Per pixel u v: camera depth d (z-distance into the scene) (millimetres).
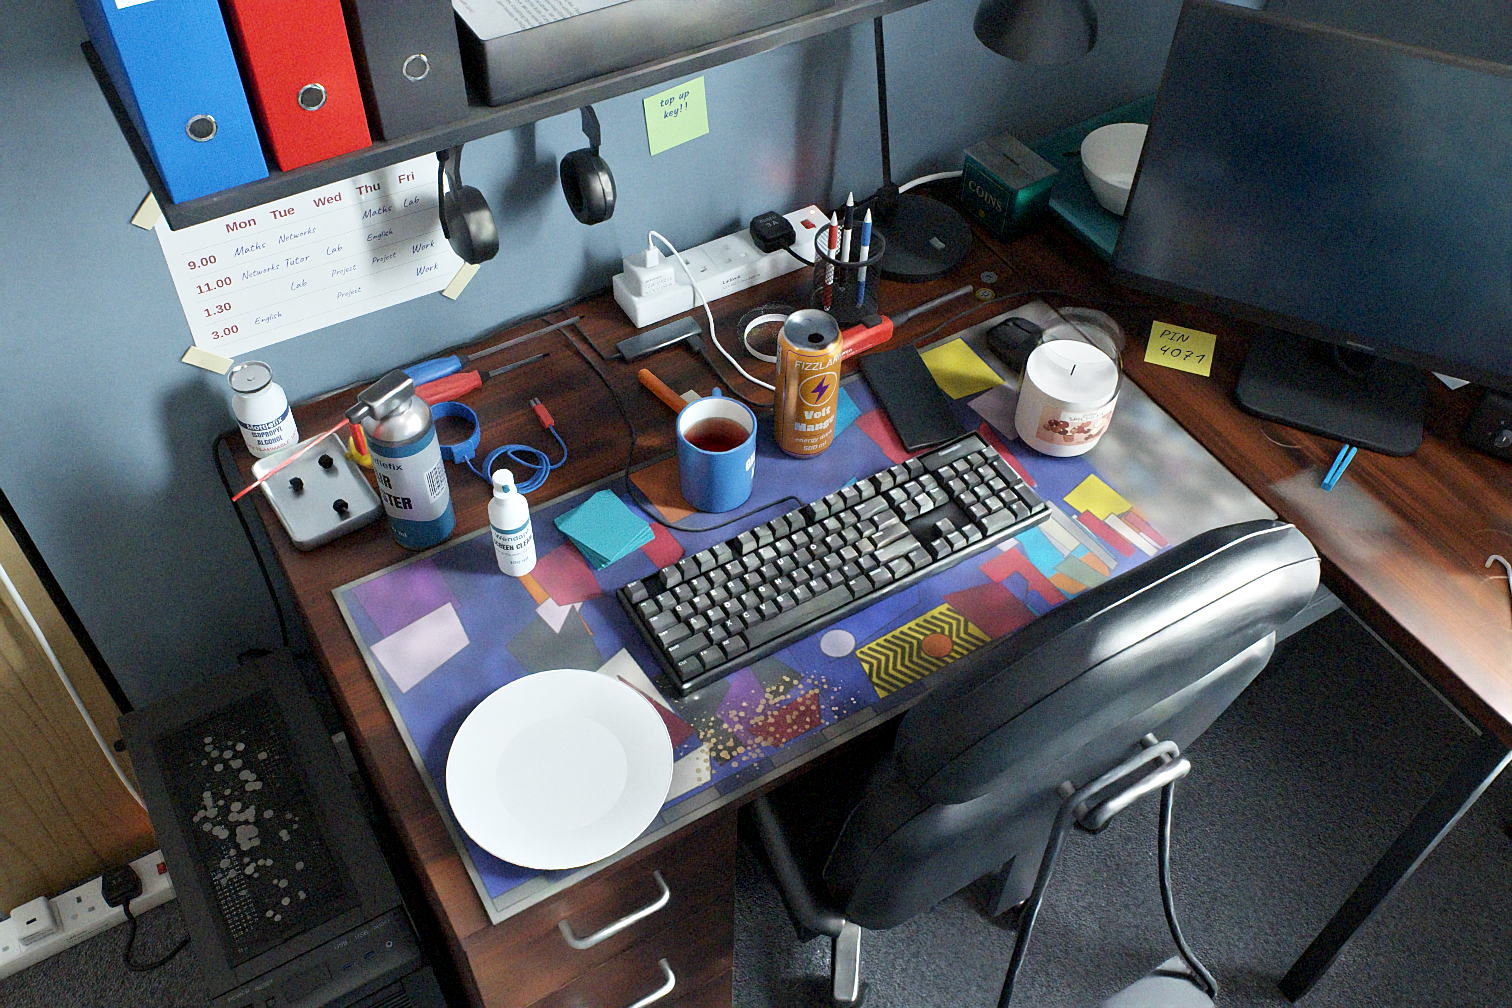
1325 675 2201
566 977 1332
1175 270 1502
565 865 1146
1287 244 1426
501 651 1308
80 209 1256
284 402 1435
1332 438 1542
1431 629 1375
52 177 1223
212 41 946
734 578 1342
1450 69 1240
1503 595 1405
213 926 1418
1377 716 2152
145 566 1587
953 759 1077
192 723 1572
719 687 1286
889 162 1674
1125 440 1506
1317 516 1470
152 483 1511
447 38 1038
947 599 1359
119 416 1430
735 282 1646
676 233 1670
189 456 1513
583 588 1359
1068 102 1890
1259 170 1382
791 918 1517
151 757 1545
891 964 1876
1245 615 1105
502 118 1103
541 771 1219
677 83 1516
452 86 1068
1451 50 1750
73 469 1445
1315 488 1496
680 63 1158
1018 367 1562
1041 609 1353
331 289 1460
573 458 1477
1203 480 1469
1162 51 1922
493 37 1157
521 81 1098
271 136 1018
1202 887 1959
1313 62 1286
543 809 1195
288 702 1596
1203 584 1091
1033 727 1061
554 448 1487
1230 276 1479
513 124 1112
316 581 1363
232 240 1359
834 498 1403
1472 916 1938
